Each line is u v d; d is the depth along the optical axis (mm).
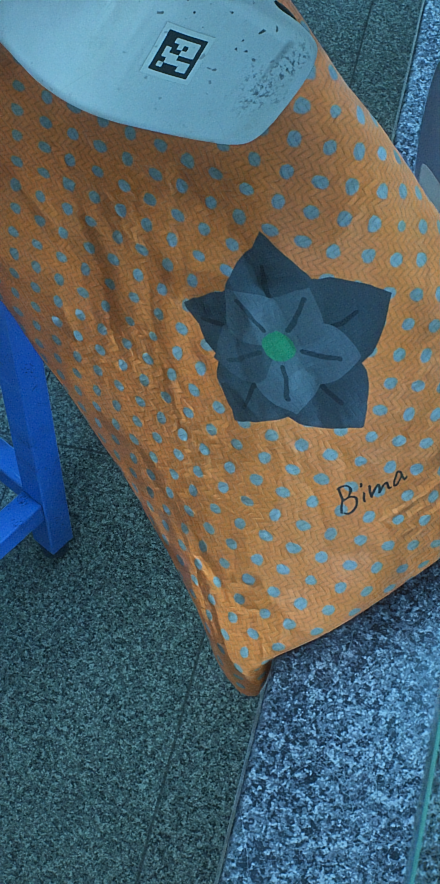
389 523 641
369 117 535
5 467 1662
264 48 364
